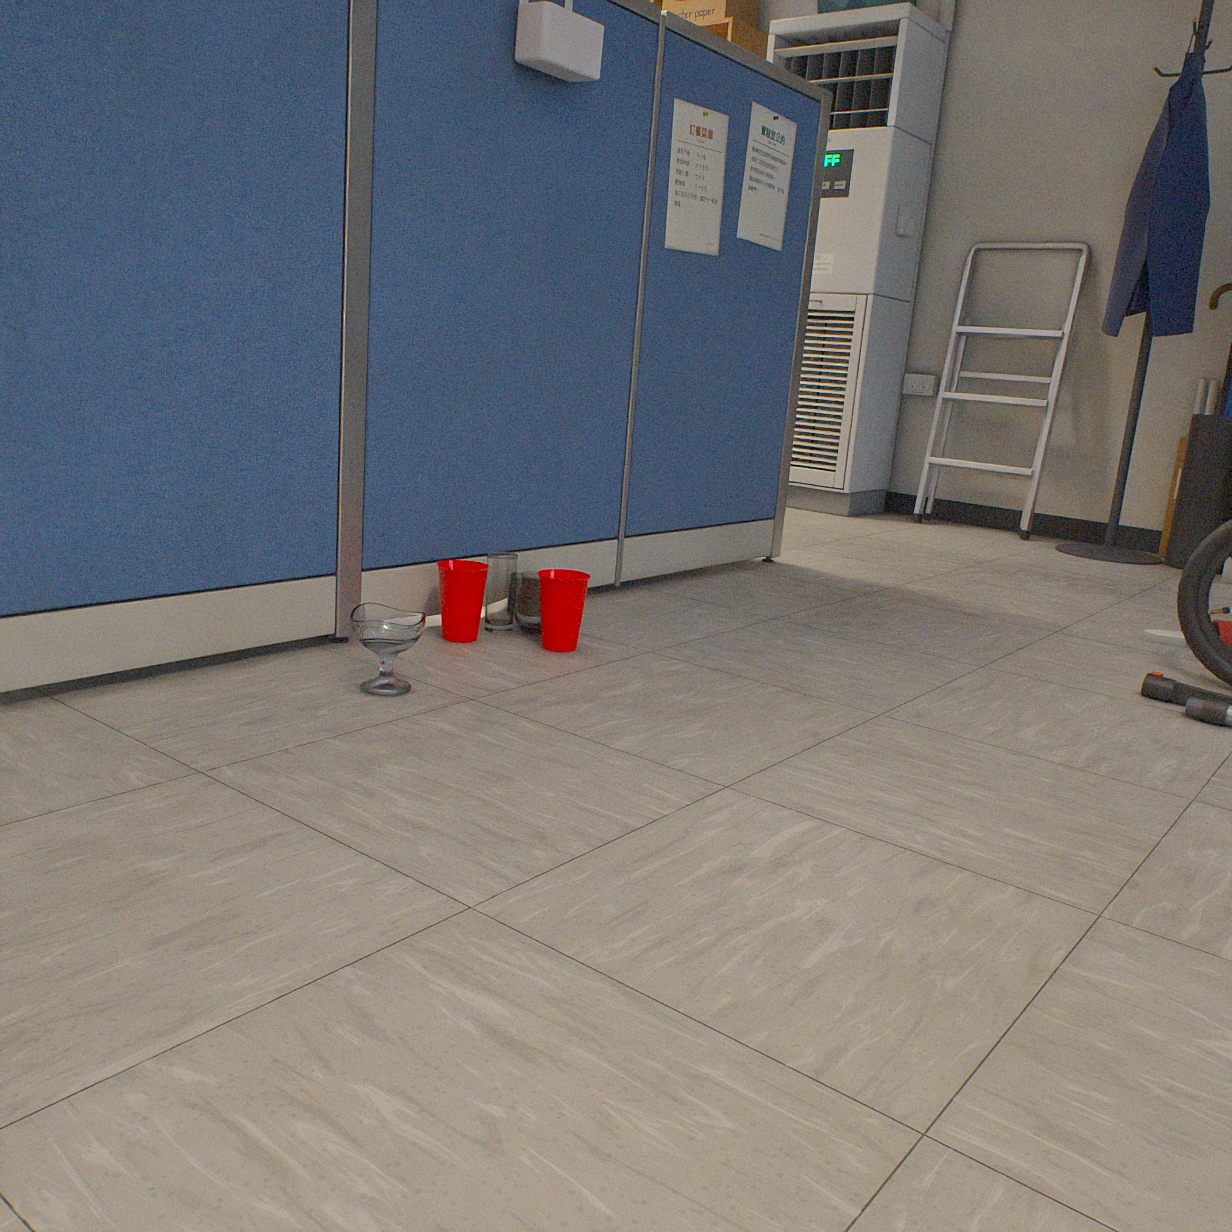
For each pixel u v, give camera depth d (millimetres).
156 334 1528
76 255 1423
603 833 1231
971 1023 921
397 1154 722
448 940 985
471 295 1970
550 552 2283
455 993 906
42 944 929
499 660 1879
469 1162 720
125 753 1350
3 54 1312
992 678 2015
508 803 1292
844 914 1090
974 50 3967
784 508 3016
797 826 1292
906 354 4256
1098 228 3793
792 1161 744
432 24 1787
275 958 936
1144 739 1726
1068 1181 746
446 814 1248
